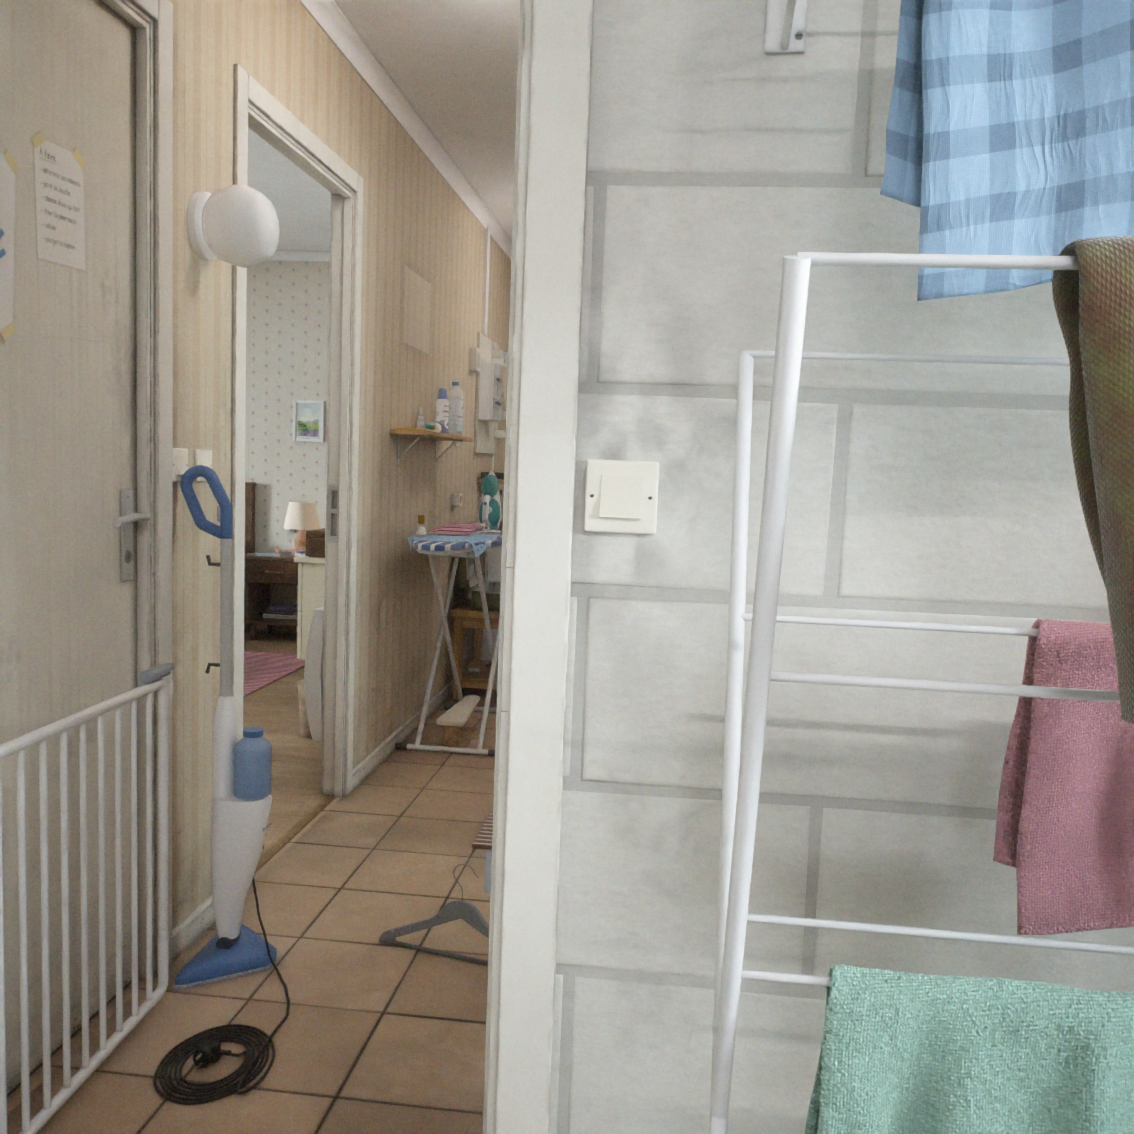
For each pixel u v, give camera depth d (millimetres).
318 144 3023
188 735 2421
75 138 1915
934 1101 712
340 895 2776
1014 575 1027
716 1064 768
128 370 2136
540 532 1064
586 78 1016
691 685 1074
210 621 2505
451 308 4848
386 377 3861
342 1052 2042
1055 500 1016
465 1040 2101
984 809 1054
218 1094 1885
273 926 2577
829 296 1021
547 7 1014
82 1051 1855
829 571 1049
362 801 3547
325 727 3573
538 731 1085
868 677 621
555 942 1106
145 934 2283
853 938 1080
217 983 2289
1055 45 729
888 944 1077
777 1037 1101
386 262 3789
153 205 2144
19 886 1637
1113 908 859
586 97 1018
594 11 1022
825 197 1013
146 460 2178
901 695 1050
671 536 1062
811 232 1018
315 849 3095
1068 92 726
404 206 3985
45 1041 1726
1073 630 844
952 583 1035
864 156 1007
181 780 2397
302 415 6709
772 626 606
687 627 1068
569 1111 1136
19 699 1833
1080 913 862
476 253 5341
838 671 1055
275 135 2757
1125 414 490
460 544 3819
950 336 1012
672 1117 1122
